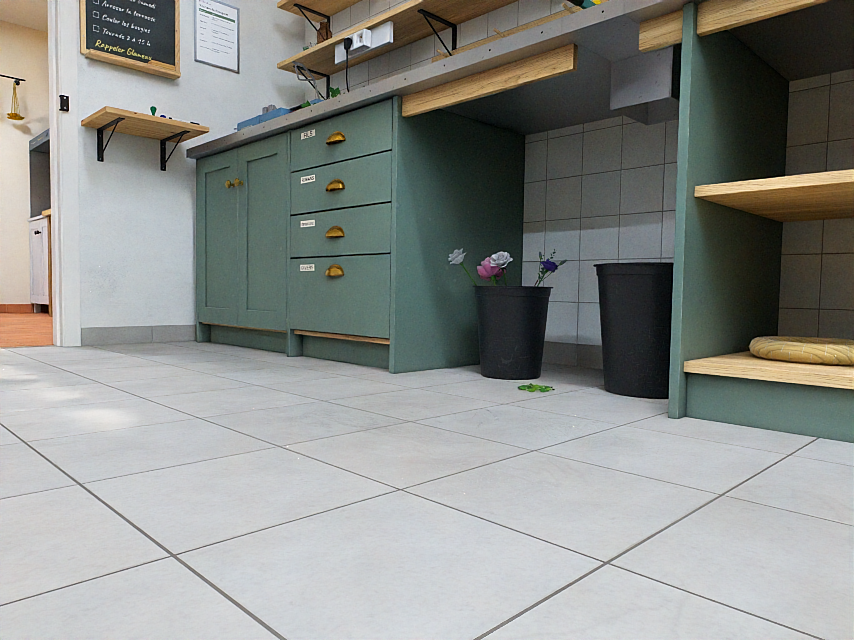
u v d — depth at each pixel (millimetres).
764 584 564
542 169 2307
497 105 1984
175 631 471
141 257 2828
